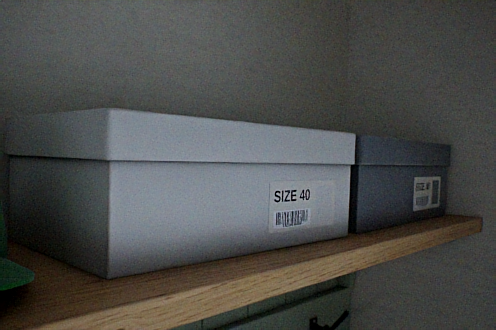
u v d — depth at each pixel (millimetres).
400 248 560
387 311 916
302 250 465
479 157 803
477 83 804
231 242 420
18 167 448
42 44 509
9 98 486
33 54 502
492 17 788
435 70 852
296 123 849
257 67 765
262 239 449
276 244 464
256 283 369
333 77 931
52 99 519
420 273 872
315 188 505
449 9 835
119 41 577
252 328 740
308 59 867
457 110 827
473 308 810
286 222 473
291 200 477
